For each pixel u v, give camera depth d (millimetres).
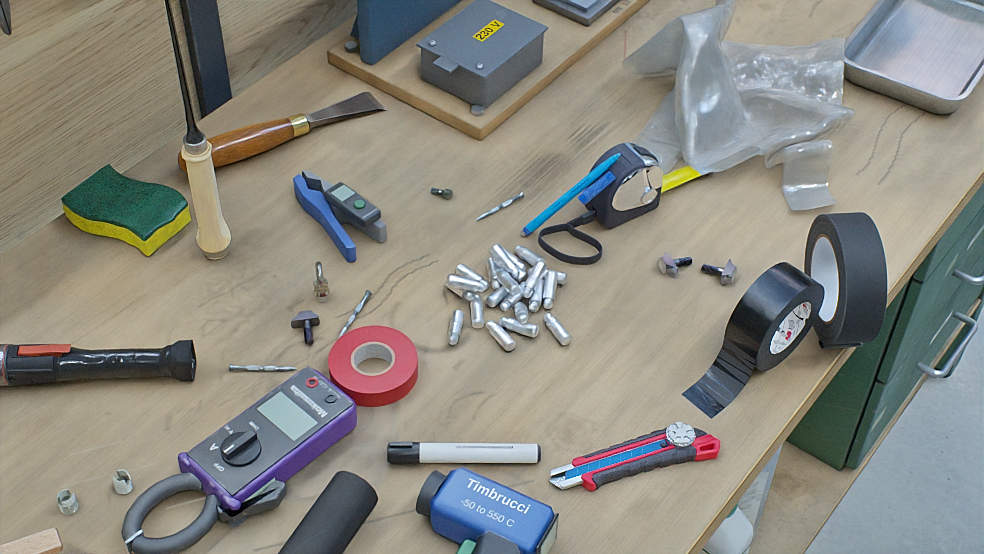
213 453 1077
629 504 1085
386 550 1051
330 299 1238
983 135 1420
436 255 1281
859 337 1159
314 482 1095
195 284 1249
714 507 1084
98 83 1339
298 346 1197
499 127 1417
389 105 1439
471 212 1324
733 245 1297
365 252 1282
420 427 1136
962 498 2177
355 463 1109
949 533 2129
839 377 1829
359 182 1352
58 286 1244
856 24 1557
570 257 1268
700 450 1112
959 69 1496
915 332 1780
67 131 1335
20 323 1211
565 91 1461
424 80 1440
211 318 1219
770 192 1352
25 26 1231
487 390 1166
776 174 1371
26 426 1131
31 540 1018
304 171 1328
